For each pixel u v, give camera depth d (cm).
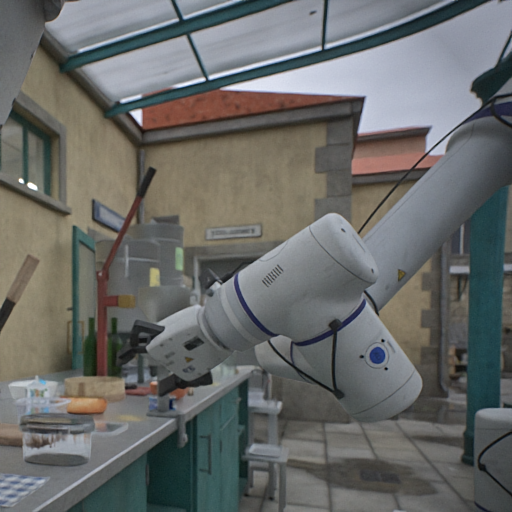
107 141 574.6
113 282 218.5
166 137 647.7
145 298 132.2
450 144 82.2
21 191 401.4
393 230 74.7
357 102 563.8
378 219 838.7
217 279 73.4
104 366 189.6
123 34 438.3
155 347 69.7
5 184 382.6
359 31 462.6
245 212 622.1
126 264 186.0
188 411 147.2
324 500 319.0
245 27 440.8
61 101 470.3
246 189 621.2
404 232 74.0
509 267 1239.1
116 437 109.4
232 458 243.1
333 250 53.6
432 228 74.0
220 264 655.4
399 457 427.4
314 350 59.5
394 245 73.7
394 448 460.0
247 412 315.5
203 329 65.6
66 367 484.8
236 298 61.2
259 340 63.1
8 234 391.2
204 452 180.0
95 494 89.5
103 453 95.5
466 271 1228.8
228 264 651.6
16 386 150.7
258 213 616.4
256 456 286.5
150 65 491.3
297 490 338.5
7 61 26.0
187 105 631.5
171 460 170.4
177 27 422.6
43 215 441.1
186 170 648.9
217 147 633.5
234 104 609.9
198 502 170.9
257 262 61.2
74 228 442.7
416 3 440.2
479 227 399.6
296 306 57.6
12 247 396.4
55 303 462.5
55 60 458.3
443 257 795.7
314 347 59.2
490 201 395.1
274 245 608.2
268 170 611.0
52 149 467.4
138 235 256.4
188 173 648.0
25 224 413.9
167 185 658.8
